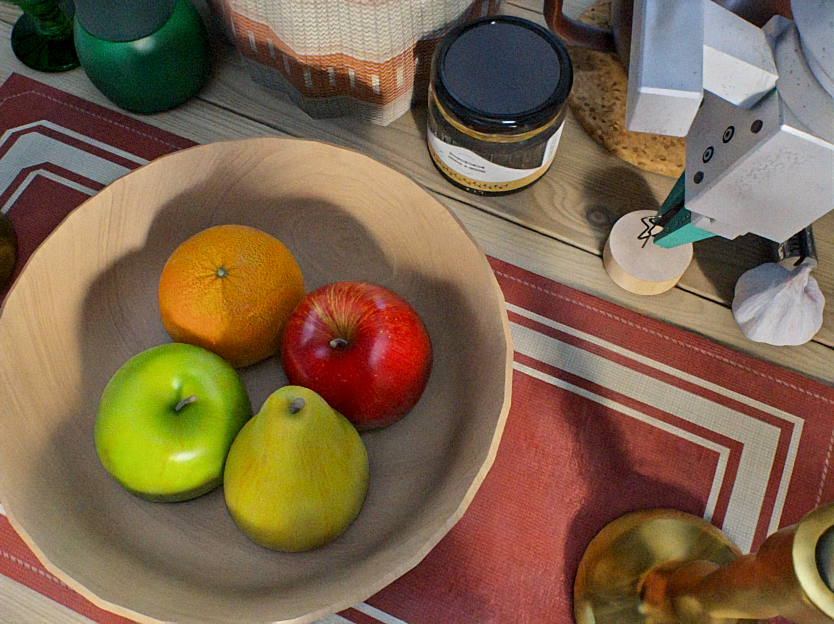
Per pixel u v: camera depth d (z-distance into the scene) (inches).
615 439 17.35
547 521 16.61
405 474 15.88
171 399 14.65
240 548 15.35
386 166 16.15
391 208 16.66
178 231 17.29
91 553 13.71
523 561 16.27
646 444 17.32
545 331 18.42
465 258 15.62
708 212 14.86
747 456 17.23
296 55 18.70
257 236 15.82
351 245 17.76
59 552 13.15
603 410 17.62
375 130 20.87
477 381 15.25
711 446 17.31
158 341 17.36
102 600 12.69
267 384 17.53
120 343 16.95
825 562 9.03
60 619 15.87
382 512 15.46
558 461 17.13
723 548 15.90
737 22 12.99
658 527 16.03
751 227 15.03
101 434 14.19
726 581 11.74
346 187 16.87
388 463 16.24
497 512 16.68
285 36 18.52
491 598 15.97
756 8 17.14
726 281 19.09
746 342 18.44
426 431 16.23
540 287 18.89
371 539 14.95
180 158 16.29
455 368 16.29
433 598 15.99
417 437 16.27
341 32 18.13
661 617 14.67
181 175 16.52
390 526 15.01
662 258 18.47
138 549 14.69
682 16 12.53
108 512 15.10
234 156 16.56
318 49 18.46
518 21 18.49
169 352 14.64
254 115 21.07
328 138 20.76
